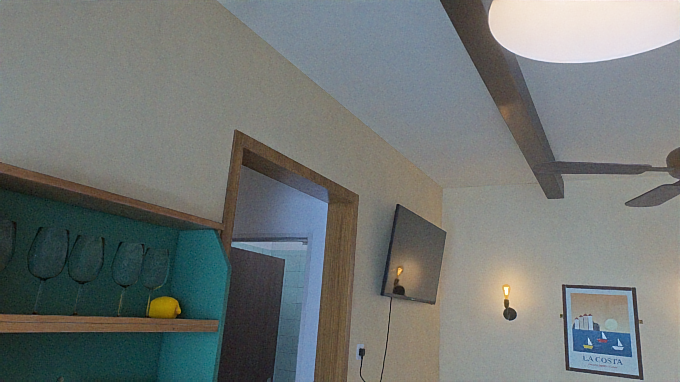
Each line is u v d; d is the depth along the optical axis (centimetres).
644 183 360.0
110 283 141.1
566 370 352.8
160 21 166.3
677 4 67.0
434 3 182.7
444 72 232.1
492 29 69.0
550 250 378.7
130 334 146.0
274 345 405.9
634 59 210.7
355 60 227.2
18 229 120.7
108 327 115.3
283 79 227.3
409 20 194.0
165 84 166.5
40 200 125.5
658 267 343.6
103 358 138.3
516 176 383.2
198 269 155.8
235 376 361.1
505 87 212.5
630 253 353.4
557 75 227.7
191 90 176.6
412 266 326.2
